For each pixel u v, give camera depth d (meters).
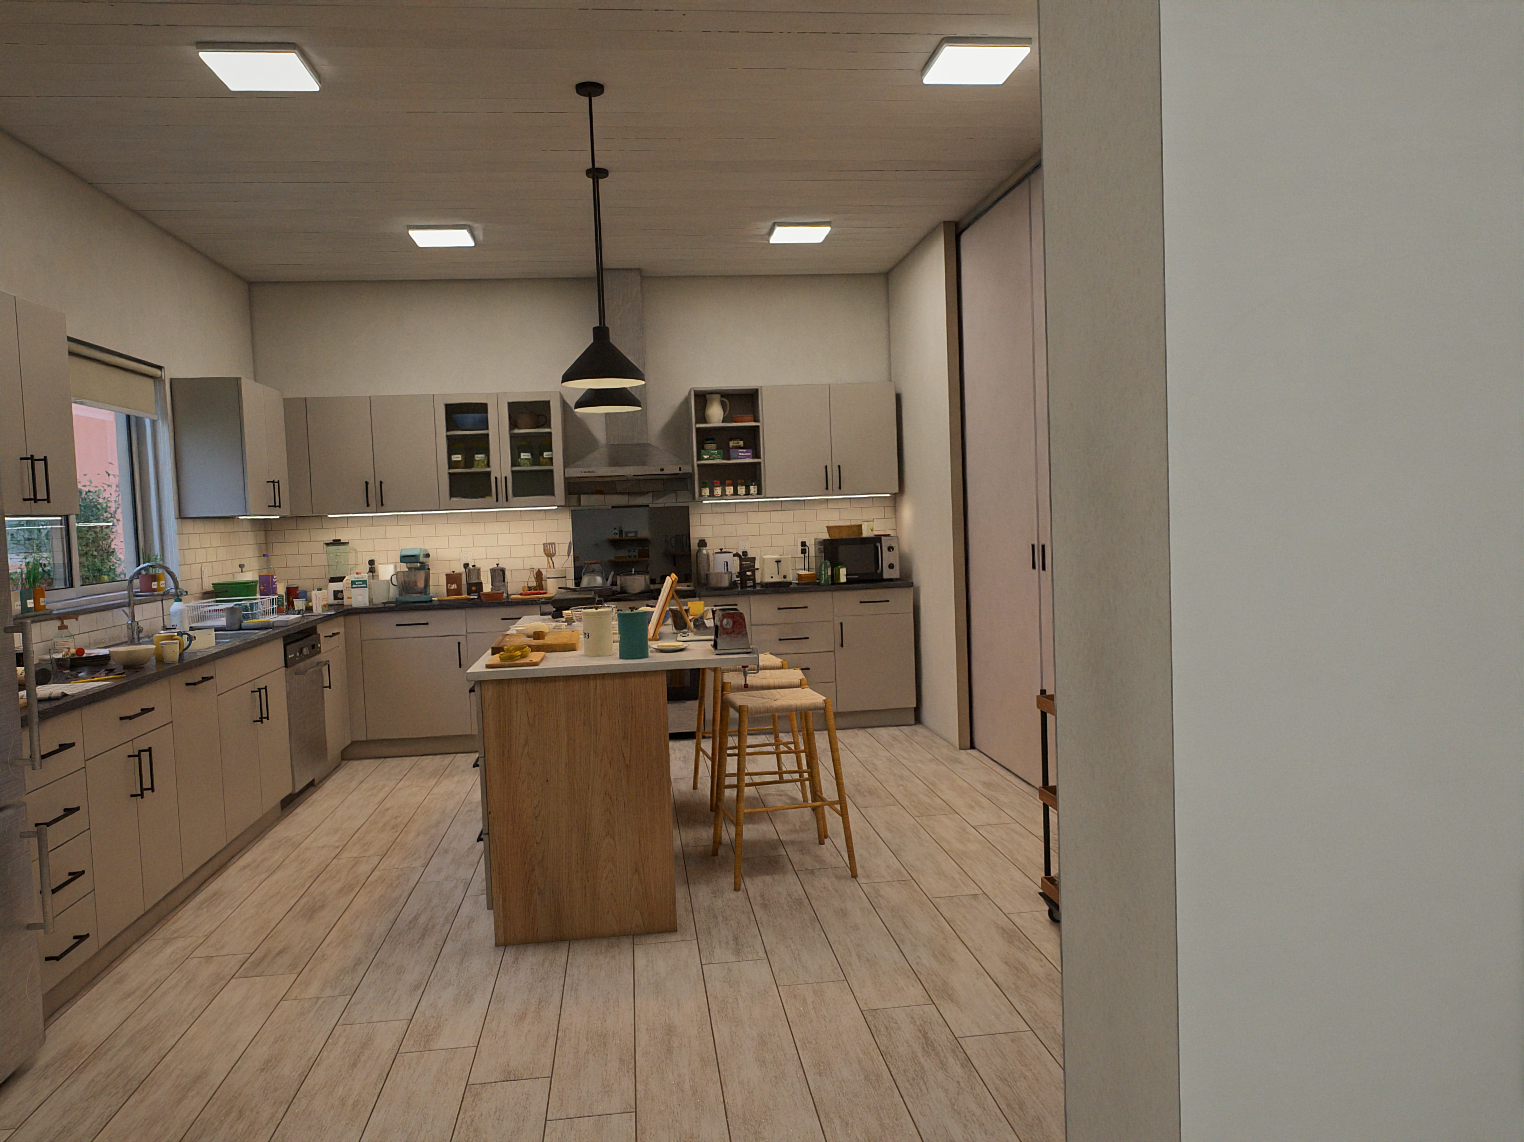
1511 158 0.543
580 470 6.817
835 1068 2.782
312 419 6.748
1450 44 0.536
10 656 2.893
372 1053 2.956
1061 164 0.640
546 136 4.534
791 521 7.468
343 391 7.088
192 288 6.058
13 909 2.854
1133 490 0.568
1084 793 0.648
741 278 7.350
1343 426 0.539
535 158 4.805
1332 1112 0.557
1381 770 0.551
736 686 4.718
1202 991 0.546
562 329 7.230
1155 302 0.535
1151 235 0.536
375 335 7.093
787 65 3.904
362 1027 3.112
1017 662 5.552
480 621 6.675
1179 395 0.529
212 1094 2.775
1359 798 0.550
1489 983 0.564
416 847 4.824
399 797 5.720
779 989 3.253
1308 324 0.534
